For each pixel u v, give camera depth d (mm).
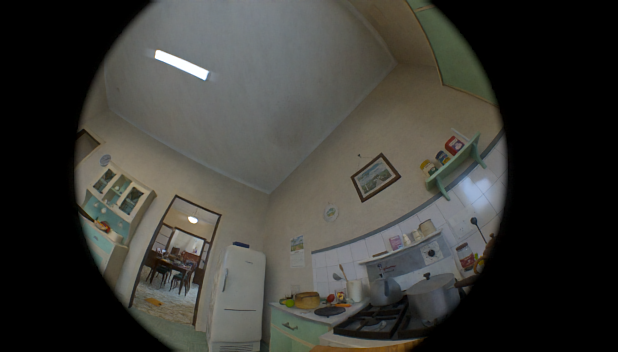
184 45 901
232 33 949
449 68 314
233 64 1250
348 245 880
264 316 1058
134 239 799
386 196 809
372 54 1093
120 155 1097
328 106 1704
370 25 792
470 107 288
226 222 2042
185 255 6660
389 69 1171
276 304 587
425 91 677
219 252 1613
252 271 1230
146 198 1124
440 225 379
